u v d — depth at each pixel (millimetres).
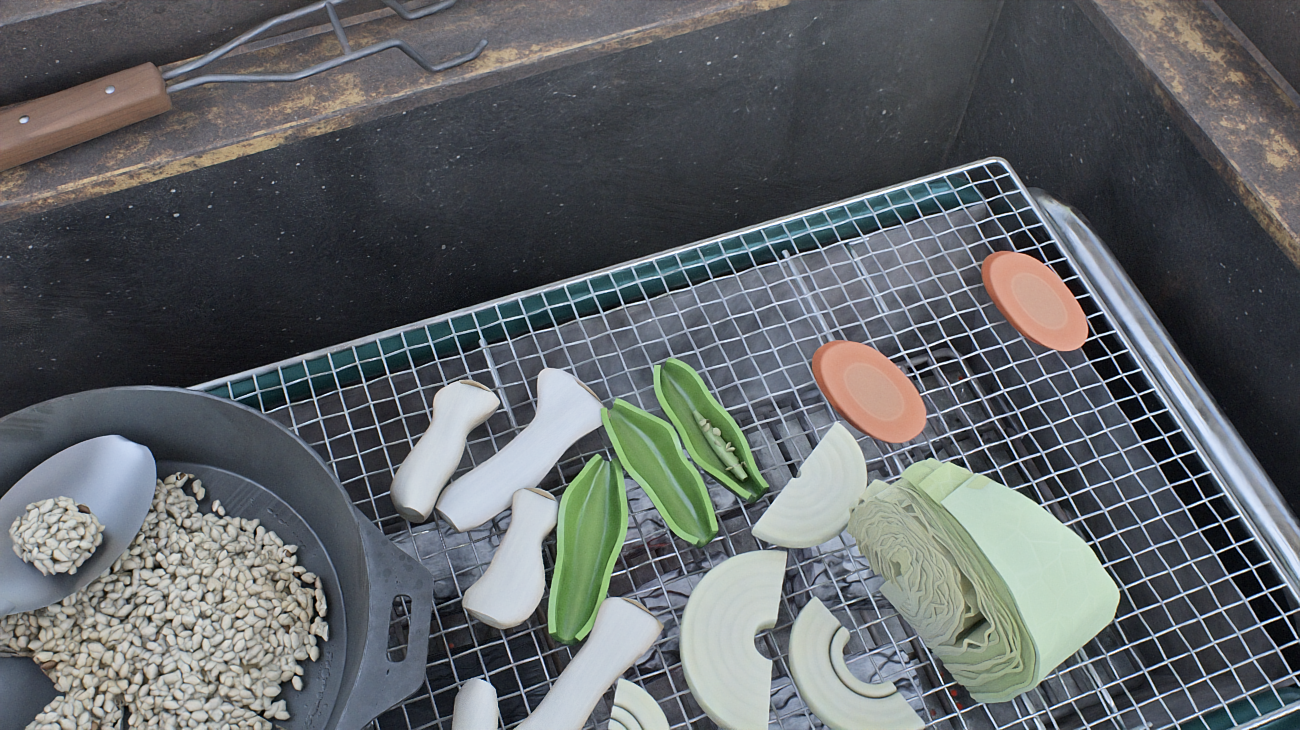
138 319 735
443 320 601
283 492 542
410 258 789
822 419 721
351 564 510
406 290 813
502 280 846
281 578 519
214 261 721
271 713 493
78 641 496
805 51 779
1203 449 578
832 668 508
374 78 679
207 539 525
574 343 596
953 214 672
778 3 732
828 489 543
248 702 491
